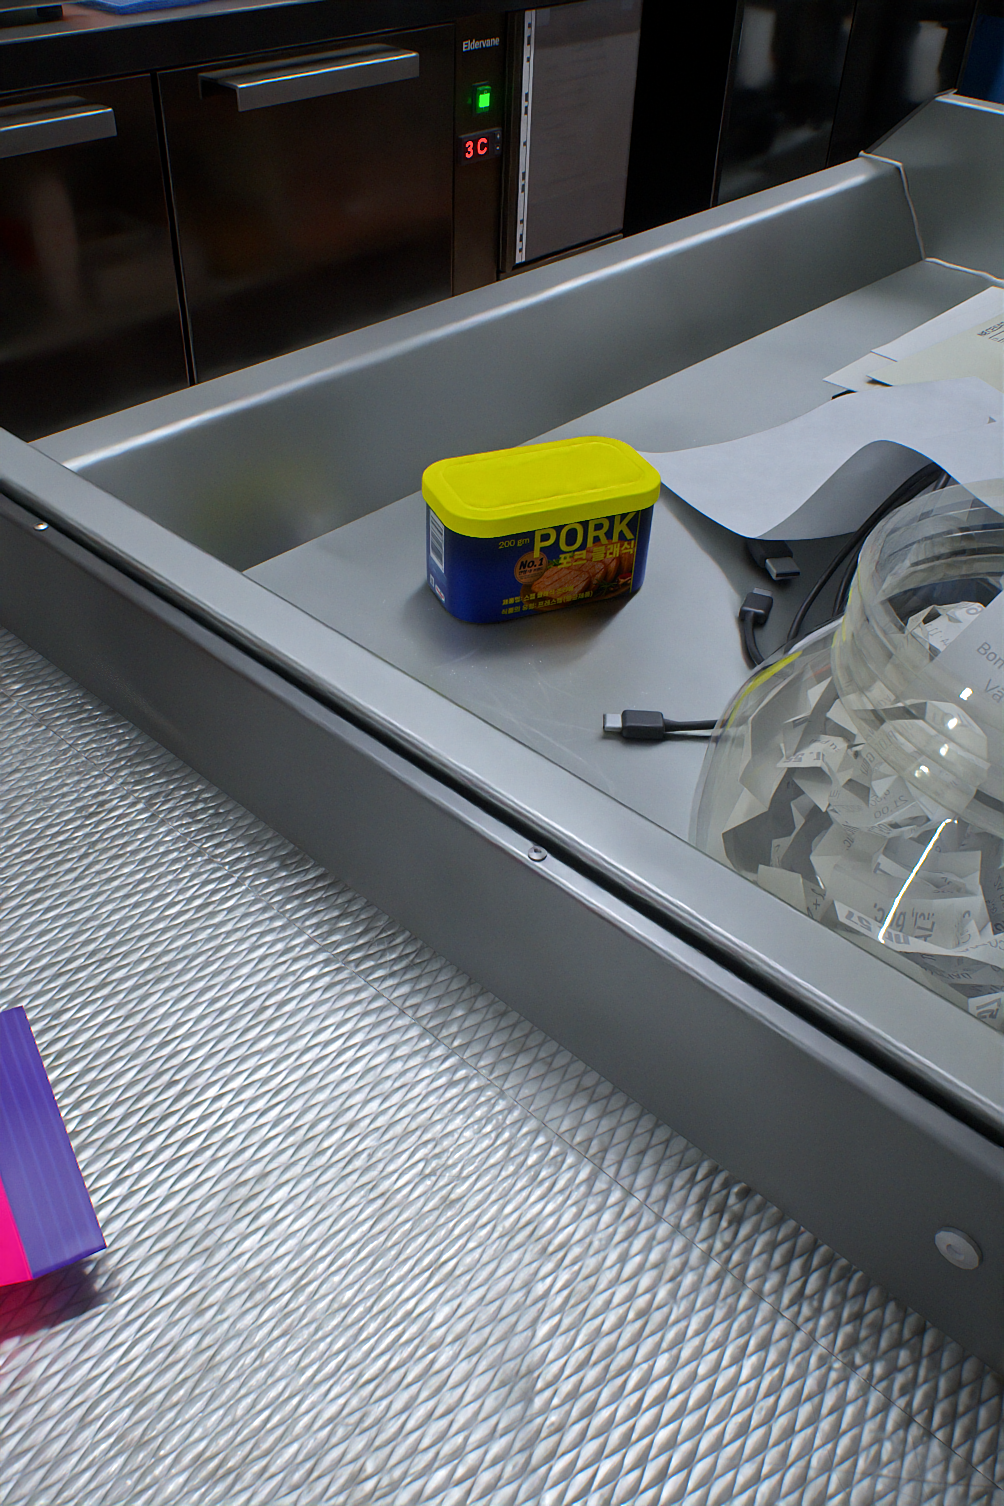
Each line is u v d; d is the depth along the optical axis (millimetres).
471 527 488
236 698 335
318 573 545
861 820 300
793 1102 251
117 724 389
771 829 373
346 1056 298
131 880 339
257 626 336
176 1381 240
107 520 376
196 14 1234
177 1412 235
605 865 273
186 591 348
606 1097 291
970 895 295
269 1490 226
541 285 667
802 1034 244
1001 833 319
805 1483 230
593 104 1730
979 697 309
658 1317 252
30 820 356
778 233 785
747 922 260
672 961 258
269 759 338
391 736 307
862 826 301
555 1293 255
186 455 528
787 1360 247
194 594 347
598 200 1829
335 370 577
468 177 1626
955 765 284
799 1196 264
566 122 1707
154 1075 292
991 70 3252
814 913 331
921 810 287
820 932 259
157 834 353
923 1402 241
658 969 262
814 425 656
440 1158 278
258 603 344
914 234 883
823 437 646
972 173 841
